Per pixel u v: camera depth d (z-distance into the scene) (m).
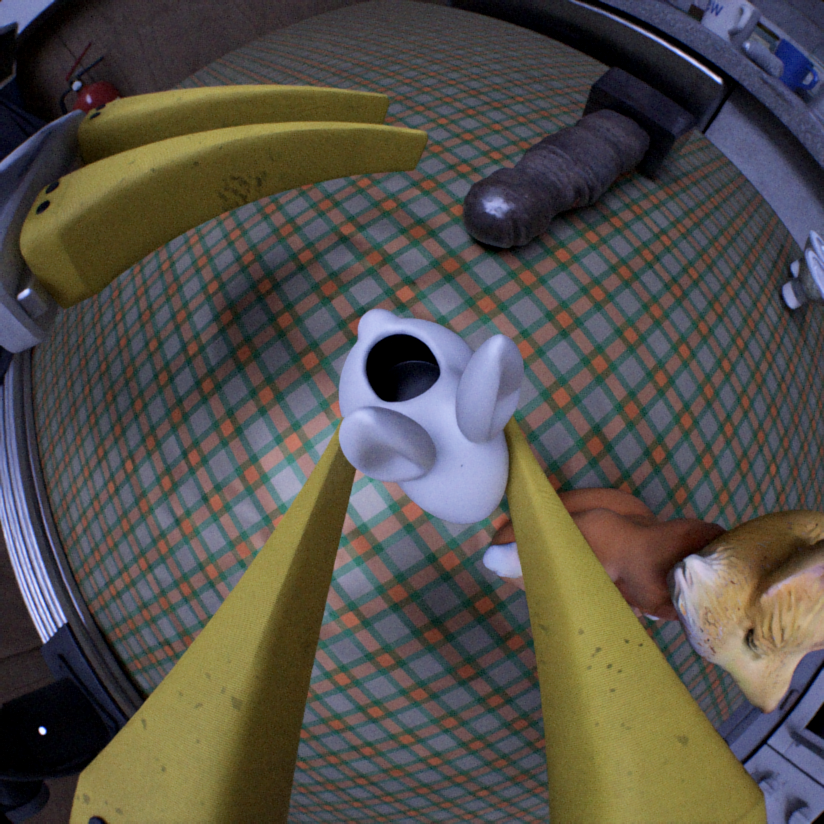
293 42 0.253
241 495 0.148
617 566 0.073
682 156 0.169
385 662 0.129
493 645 0.127
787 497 0.118
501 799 0.100
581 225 0.159
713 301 0.146
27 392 0.174
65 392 0.173
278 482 0.148
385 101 0.095
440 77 0.197
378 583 0.137
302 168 0.079
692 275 0.149
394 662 0.129
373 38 0.231
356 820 0.100
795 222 0.177
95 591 0.143
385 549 0.139
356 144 0.080
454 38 0.220
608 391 0.143
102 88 0.261
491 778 0.106
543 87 0.189
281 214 0.175
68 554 0.150
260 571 0.050
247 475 0.149
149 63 0.337
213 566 0.143
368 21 0.253
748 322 0.141
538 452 0.141
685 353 0.142
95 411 0.166
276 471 0.149
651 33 0.142
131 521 0.150
